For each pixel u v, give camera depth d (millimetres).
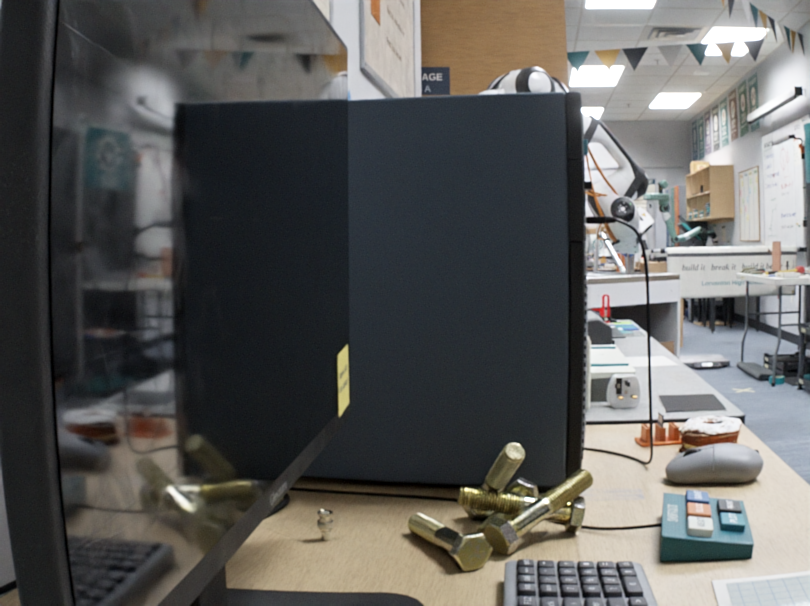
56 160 233
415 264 905
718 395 1376
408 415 902
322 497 877
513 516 704
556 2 3117
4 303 222
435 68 3108
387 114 917
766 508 745
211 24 373
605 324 1955
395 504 851
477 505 740
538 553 690
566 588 562
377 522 792
